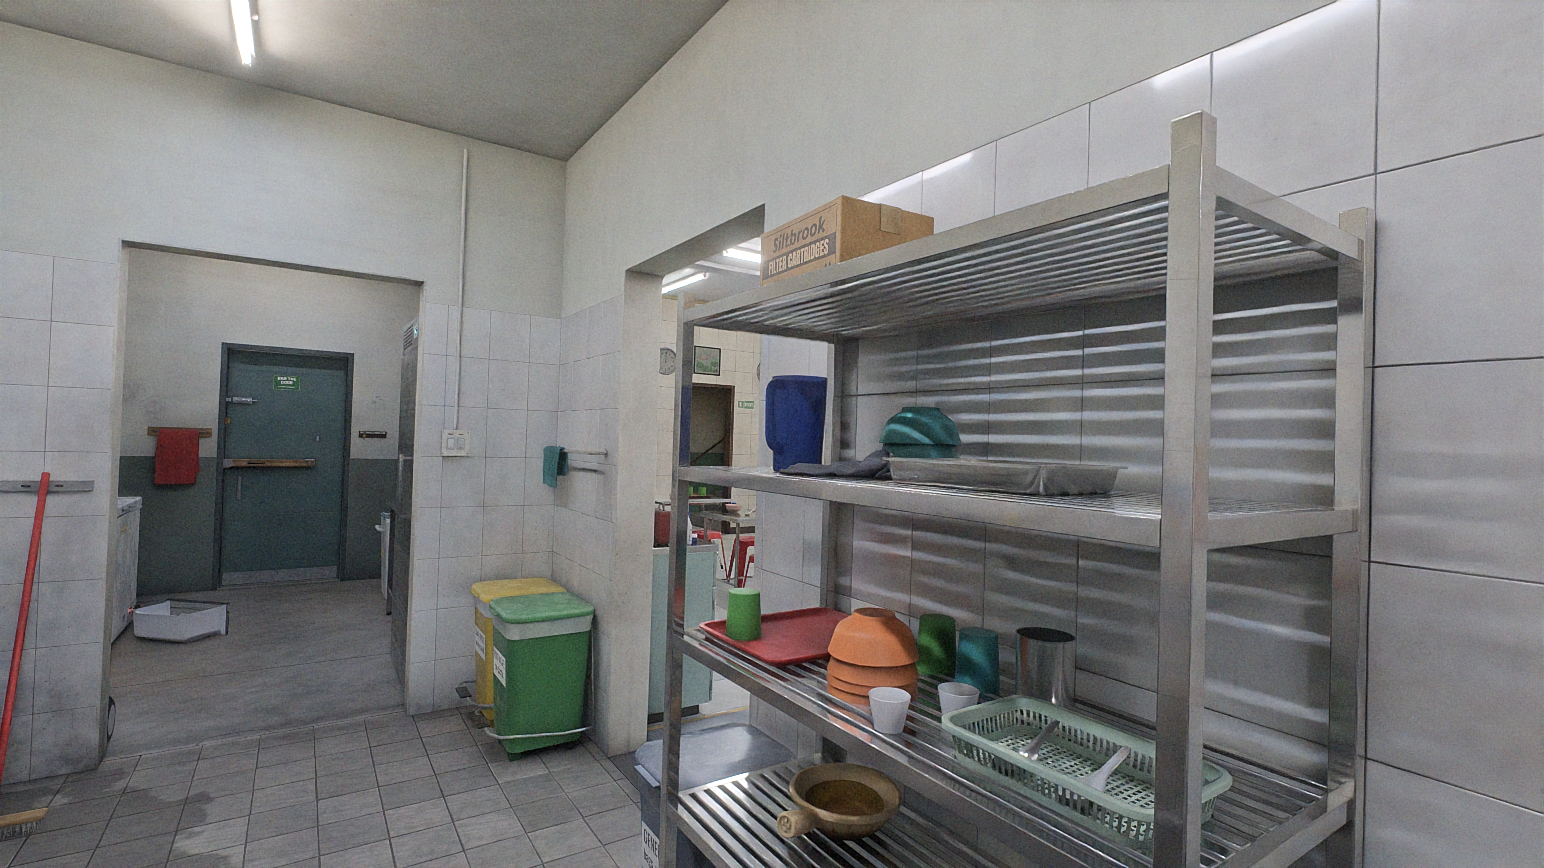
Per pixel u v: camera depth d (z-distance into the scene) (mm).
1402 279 878
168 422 5595
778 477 1195
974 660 1204
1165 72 1131
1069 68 1276
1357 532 874
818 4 1923
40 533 2594
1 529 2611
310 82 2993
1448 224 844
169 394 5598
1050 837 761
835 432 1754
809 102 1942
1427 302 857
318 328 6150
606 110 3164
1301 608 954
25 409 2644
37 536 2581
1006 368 1367
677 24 2488
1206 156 648
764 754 1799
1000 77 1403
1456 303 836
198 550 5703
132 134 2806
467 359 3505
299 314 6073
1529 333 785
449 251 3456
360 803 2571
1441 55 854
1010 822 790
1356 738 869
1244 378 1021
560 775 2829
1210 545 667
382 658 4194
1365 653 882
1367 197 910
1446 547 835
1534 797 770
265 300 5939
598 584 3165
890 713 1009
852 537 1731
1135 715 1121
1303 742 947
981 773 907
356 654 4253
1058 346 1275
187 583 5666
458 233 3478
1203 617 650
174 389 5615
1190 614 638
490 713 3235
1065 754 962
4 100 2608
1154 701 1111
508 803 2604
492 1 2389
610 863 2258
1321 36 957
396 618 3909
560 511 3658
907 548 1572
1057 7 1301
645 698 3096
